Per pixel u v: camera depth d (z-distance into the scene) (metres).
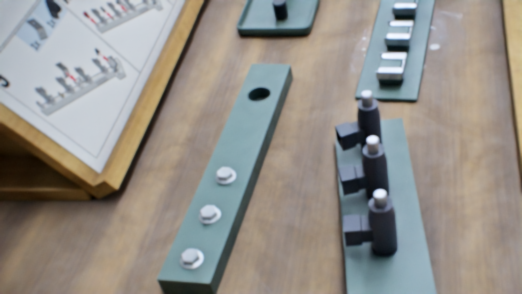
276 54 0.583
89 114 0.486
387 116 0.507
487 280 0.392
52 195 0.478
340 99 0.528
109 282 0.424
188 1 0.622
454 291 0.389
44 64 0.471
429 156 0.471
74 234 0.457
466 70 0.535
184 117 0.534
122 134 0.498
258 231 0.439
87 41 0.511
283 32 0.596
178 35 0.585
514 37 0.538
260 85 0.529
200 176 0.483
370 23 0.600
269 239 0.433
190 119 0.532
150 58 0.562
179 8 0.621
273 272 0.414
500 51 0.547
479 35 0.566
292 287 0.404
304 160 0.483
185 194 0.472
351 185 0.411
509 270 0.396
